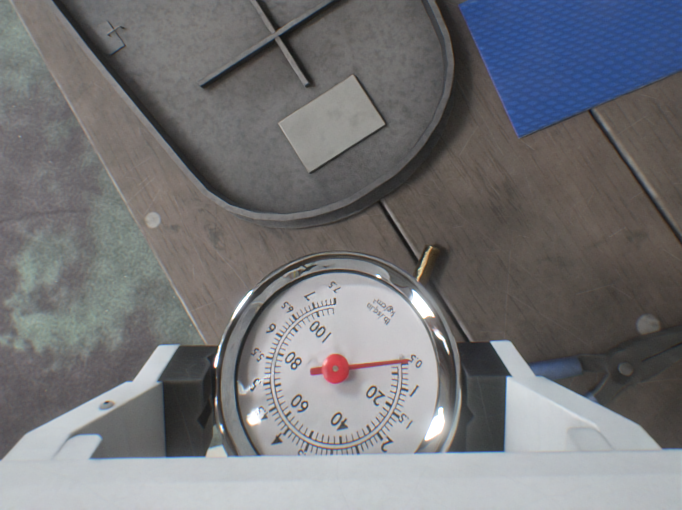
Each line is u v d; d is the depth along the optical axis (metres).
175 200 0.319
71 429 0.081
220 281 0.312
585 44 0.308
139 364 1.105
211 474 0.062
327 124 0.308
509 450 0.099
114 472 0.062
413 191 0.309
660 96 0.305
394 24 0.314
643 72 0.305
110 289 1.124
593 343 0.295
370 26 0.315
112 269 1.128
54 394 1.111
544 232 0.302
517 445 0.097
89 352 1.115
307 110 0.310
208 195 0.297
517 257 0.302
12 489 0.059
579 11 0.310
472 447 0.100
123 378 1.105
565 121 0.307
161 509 0.056
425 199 0.309
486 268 0.303
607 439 0.078
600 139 0.305
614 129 0.305
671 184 0.300
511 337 0.298
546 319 0.298
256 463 0.064
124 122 0.325
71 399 1.108
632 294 0.296
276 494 0.058
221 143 0.314
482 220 0.305
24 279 1.139
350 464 0.064
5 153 1.168
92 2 0.328
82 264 1.133
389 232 0.308
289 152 0.311
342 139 0.307
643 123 0.304
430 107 0.308
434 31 0.312
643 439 0.078
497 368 0.101
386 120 0.309
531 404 0.093
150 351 1.106
